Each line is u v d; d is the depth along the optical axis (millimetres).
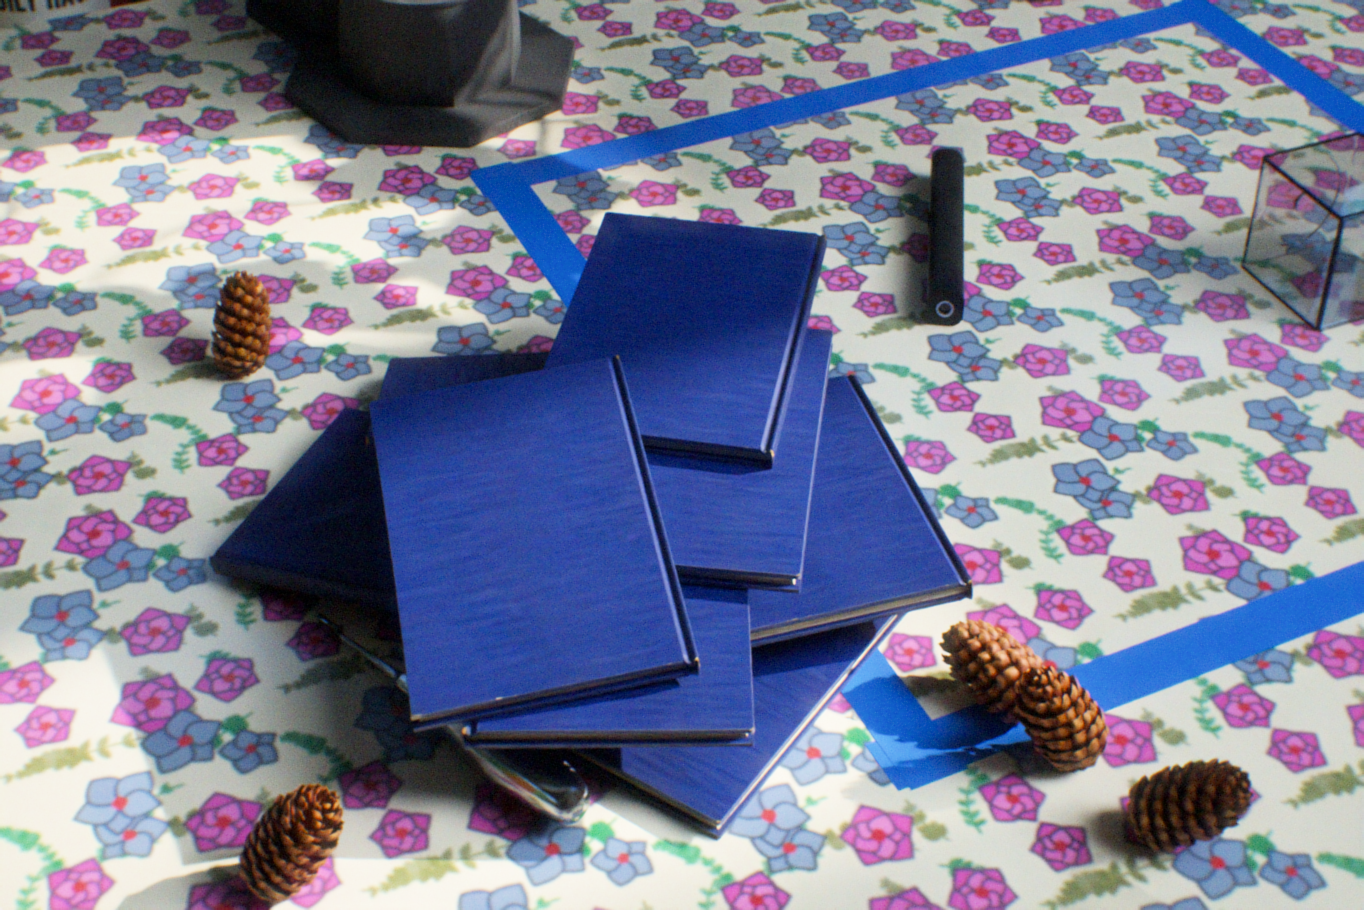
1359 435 1126
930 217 1268
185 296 1228
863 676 972
